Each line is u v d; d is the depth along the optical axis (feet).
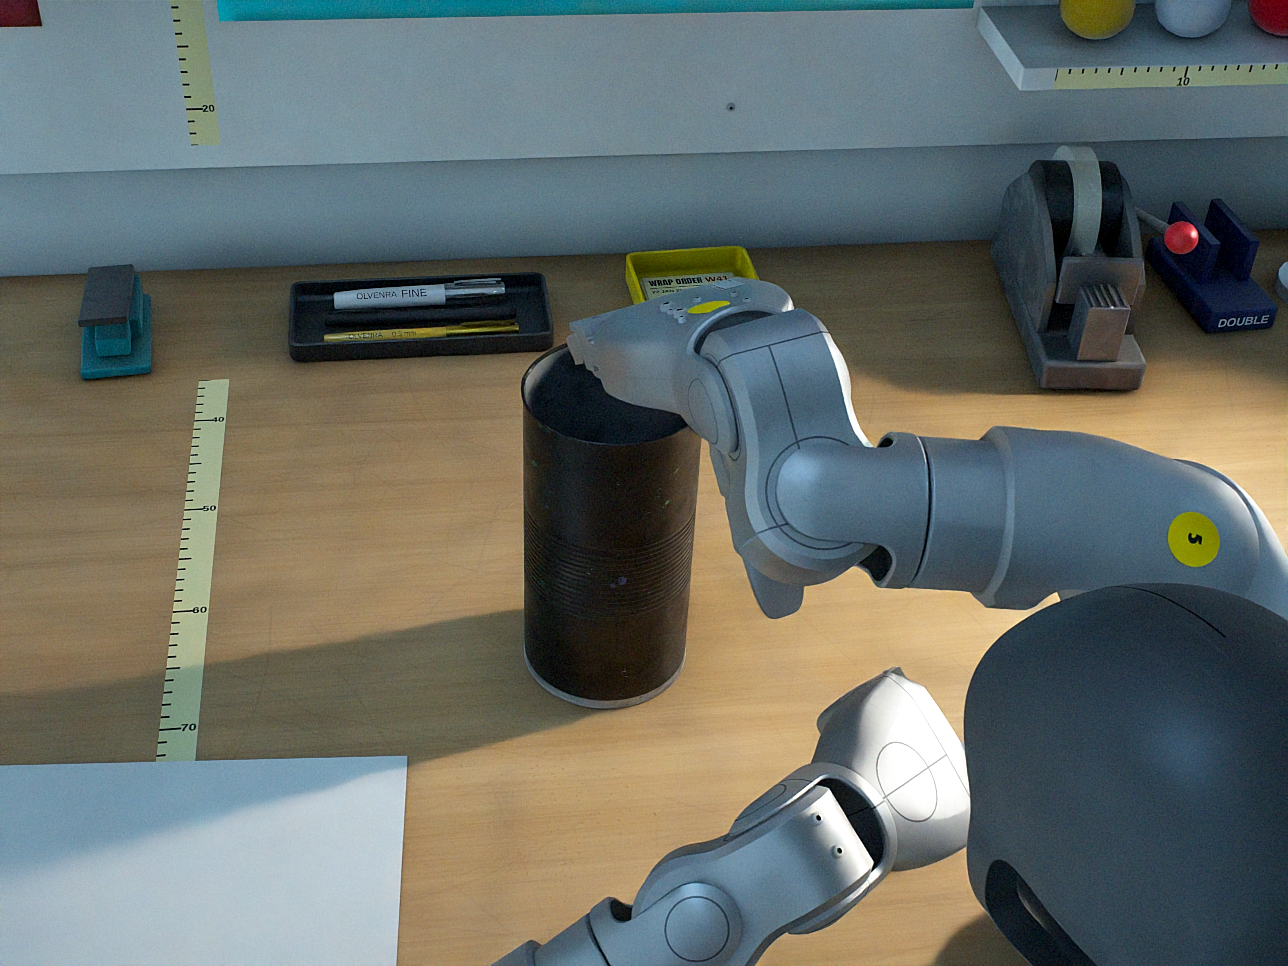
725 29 4.184
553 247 4.589
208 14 3.975
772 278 4.550
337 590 3.522
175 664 3.335
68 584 3.502
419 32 4.077
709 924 2.243
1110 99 4.465
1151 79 4.031
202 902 2.891
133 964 2.789
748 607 3.535
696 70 4.244
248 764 3.135
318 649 3.386
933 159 4.581
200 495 3.741
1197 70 4.033
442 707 3.277
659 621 3.192
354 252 4.511
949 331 4.385
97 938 2.825
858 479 2.007
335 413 3.998
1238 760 1.404
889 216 4.678
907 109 4.399
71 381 4.053
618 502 2.960
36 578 3.512
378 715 3.254
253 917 2.871
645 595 3.124
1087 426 4.086
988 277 4.602
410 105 4.194
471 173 4.411
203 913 2.873
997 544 2.030
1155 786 1.418
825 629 3.493
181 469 3.811
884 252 4.681
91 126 4.111
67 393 4.015
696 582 3.589
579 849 3.022
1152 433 4.075
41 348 4.154
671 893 2.267
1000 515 2.024
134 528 3.647
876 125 4.416
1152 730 1.443
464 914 2.903
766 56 4.246
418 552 3.626
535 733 3.235
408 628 3.443
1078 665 1.528
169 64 4.039
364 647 3.396
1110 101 4.469
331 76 4.116
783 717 3.295
